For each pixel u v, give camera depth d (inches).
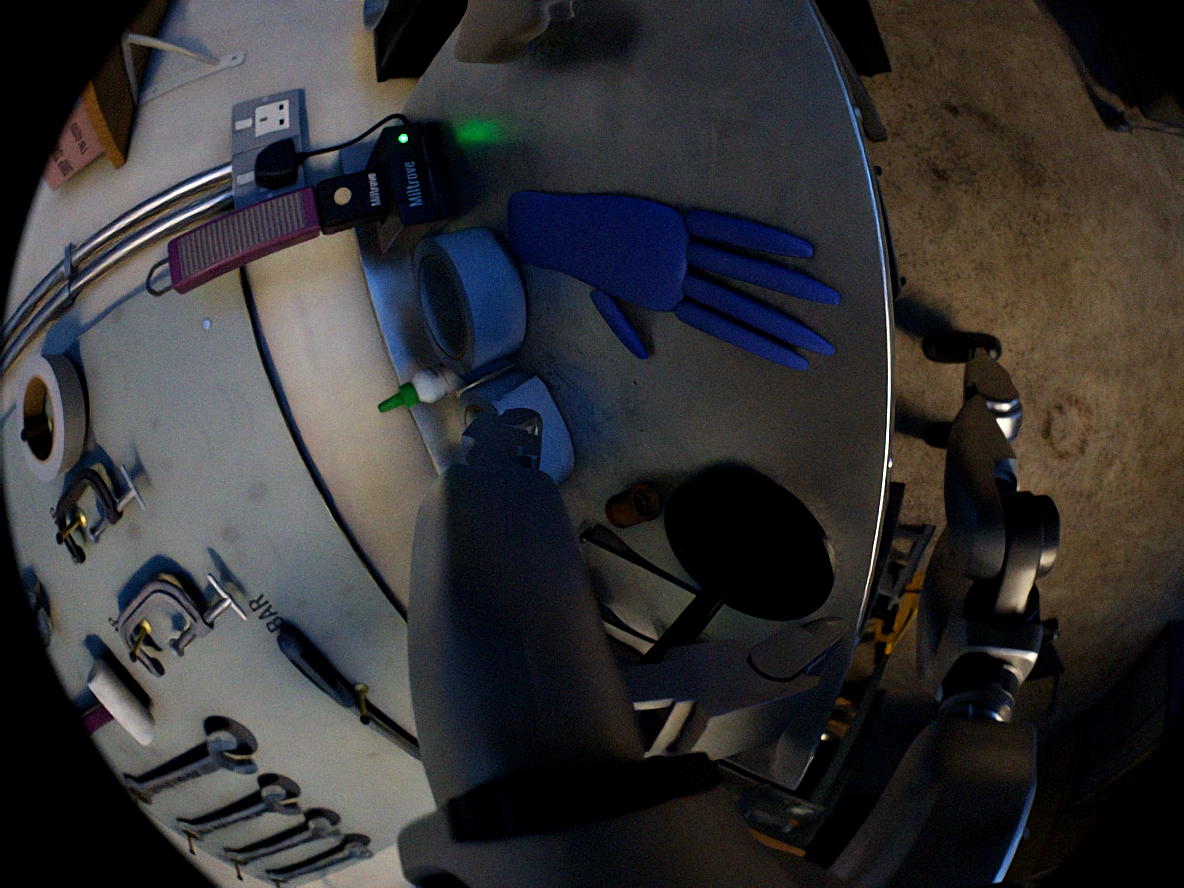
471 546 2.54
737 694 2.76
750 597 9.42
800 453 6.84
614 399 9.77
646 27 4.74
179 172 6.06
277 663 10.00
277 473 11.19
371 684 13.49
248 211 6.63
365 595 13.91
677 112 5.40
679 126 5.52
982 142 17.70
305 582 11.80
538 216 8.21
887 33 17.53
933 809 3.74
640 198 6.73
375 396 15.45
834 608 7.68
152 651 4.63
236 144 7.29
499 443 4.72
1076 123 9.24
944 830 2.89
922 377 31.17
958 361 26.70
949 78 16.45
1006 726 4.91
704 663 3.14
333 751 10.87
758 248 5.43
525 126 7.64
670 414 8.70
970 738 5.39
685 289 6.71
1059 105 9.69
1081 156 10.61
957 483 12.46
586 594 2.66
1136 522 13.77
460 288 9.14
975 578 9.99
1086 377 17.91
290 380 12.39
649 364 8.48
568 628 2.32
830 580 7.37
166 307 6.80
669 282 6.81
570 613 2.42
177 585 6.87
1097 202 11.35
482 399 10.94
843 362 5.60
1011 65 11.14
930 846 2.67
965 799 3.38
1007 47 10.21
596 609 2.65
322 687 10.53
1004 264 21.29
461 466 3.54
